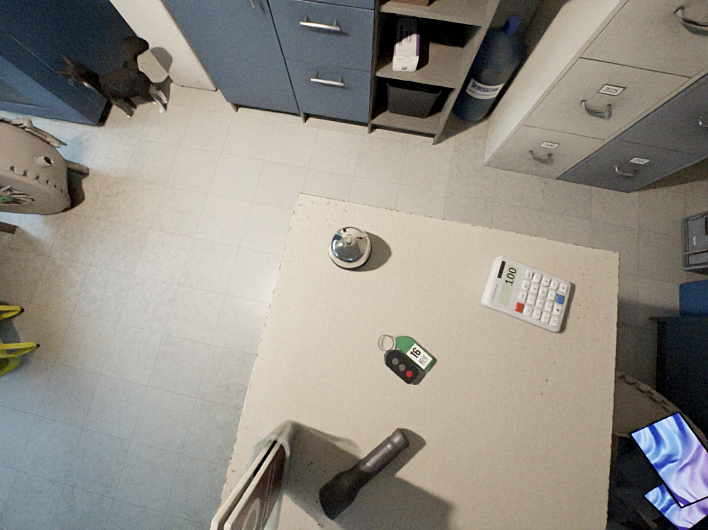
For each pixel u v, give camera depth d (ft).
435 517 1.252
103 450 4.203
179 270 4.698
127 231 4.846
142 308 4.592
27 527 4.022
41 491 4.110
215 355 4.431
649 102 3.086
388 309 1.427
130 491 4.092
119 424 4.268
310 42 3.465
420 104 4.389
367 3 2.889
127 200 4.954
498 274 1.382
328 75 3.915
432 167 4.948
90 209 4.938
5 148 3.757
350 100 4.302
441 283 1.446
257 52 3.765
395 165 4.969
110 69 5.059
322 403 1.351
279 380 1.374
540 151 4.255
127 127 5.231
